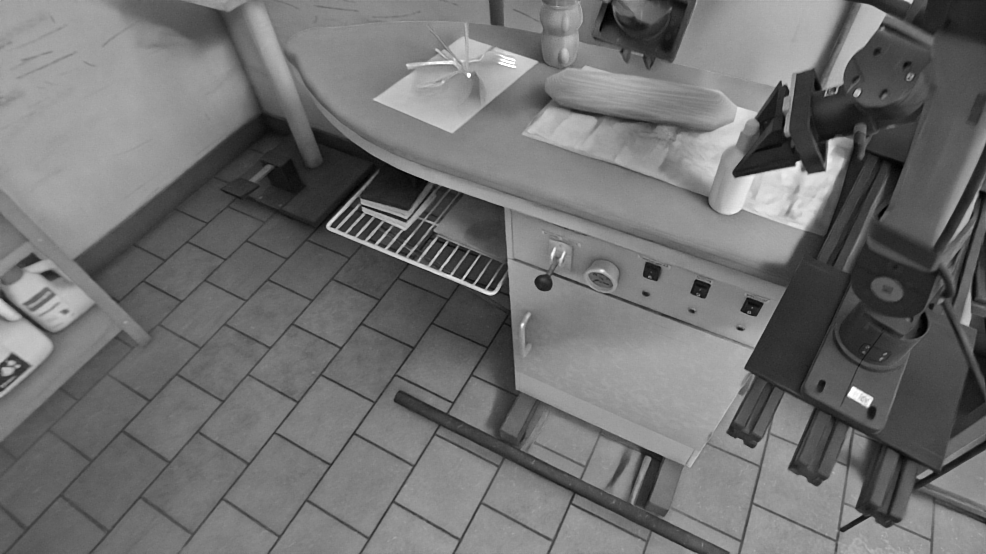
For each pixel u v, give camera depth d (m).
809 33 1.149
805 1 1.110
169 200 2.106
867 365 0.546
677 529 1.194
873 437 0.519
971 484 1.265
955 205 0.410
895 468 0.508
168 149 2.041
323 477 1.460
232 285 1.889
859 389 0.537
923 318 0.527
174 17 1.890
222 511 1.413
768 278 0.709
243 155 2.337
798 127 0.575
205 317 1.807
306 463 1.486
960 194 0.403
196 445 1.529
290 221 2.073
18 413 1.460
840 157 0.817
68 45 1.632
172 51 1.926
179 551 1.355
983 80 0.350
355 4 1.687
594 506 1.387
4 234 1.359
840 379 0.545
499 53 0.996
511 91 0.962
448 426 1.371
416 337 1.727
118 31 1.744
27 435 1.565
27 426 1.583
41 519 1.414
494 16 1.208
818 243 0.717
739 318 0.880
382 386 1.624
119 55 1.772
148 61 1.863
